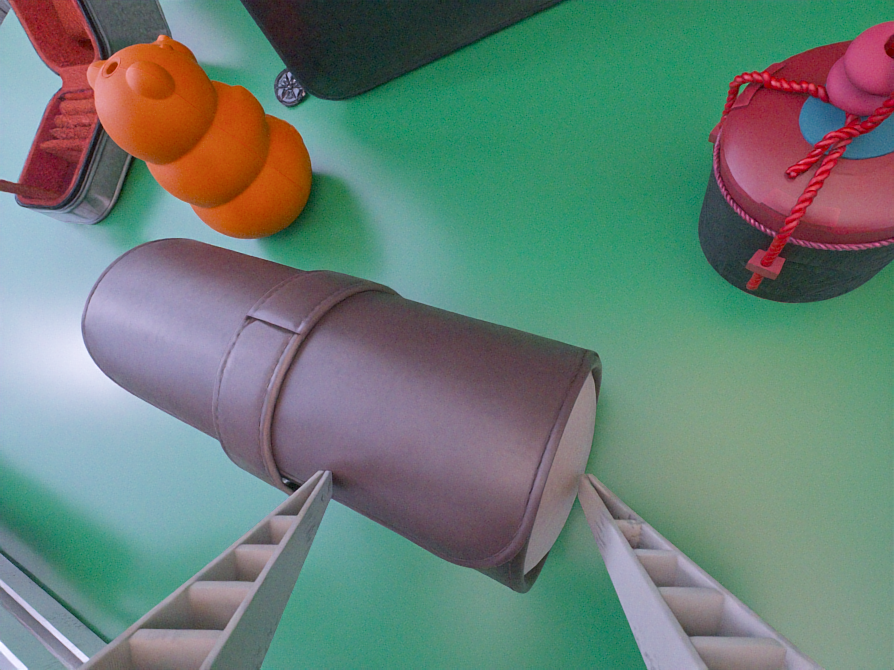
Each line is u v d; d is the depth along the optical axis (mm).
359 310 165
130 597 258
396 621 206
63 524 292
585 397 147
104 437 302
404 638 202
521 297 230
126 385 202
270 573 98
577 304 219
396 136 290
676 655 82
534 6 273
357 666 206
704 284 202
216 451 267
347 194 290
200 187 239
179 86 211
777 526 169
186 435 278
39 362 349
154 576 257
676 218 215
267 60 360
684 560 103
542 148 251
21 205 367
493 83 276
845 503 165
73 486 299
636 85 242
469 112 276
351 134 305
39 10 371
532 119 259
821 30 217
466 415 129
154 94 205
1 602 268
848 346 178
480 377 135
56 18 381
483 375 135
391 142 290
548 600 188
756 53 225
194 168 232
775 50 222
